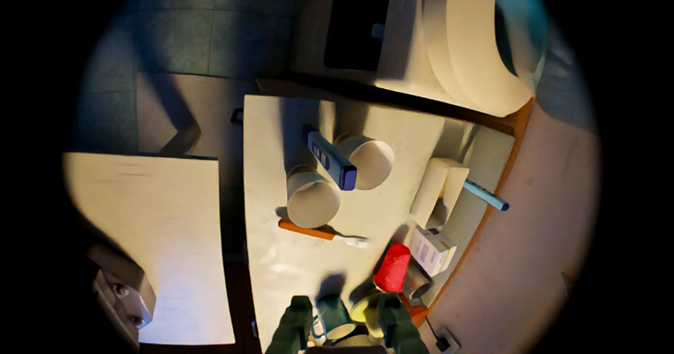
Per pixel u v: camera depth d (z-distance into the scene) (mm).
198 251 296
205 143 1070
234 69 987
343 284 517
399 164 411
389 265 483
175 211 259
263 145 305
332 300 495
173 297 314
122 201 223
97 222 216
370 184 308
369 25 529
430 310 602
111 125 836
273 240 381
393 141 383
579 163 269
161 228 260
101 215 216
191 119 994
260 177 323
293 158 330
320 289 494
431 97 301
